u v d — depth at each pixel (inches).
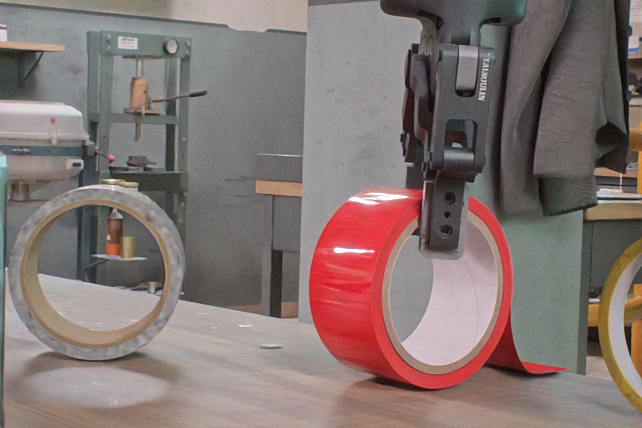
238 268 277.80
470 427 23.67
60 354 29.98
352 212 27.11
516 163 87.03
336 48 94.39
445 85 24.87
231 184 275.25
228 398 25.60
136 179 239.75
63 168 218.79
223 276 275.31
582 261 97.91
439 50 25.92
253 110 277.92
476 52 24.85
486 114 24.97
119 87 255.85
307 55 96.66
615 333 25.39
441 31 26.01
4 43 228.75
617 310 25.43
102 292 41.56
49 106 217.78
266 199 123.78
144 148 260.49
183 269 29.85
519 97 85.86
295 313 288.98
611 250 100.18
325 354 31.09
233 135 274.83
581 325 98.29
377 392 26.66
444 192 25.83
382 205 26.76
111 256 225.31
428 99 26.66
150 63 260.23
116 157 256.35
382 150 91.14
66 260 250.40
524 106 87.70
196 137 268.63
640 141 196.46
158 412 24.13
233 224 276.23
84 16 249.81
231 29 272.84
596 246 98.92
